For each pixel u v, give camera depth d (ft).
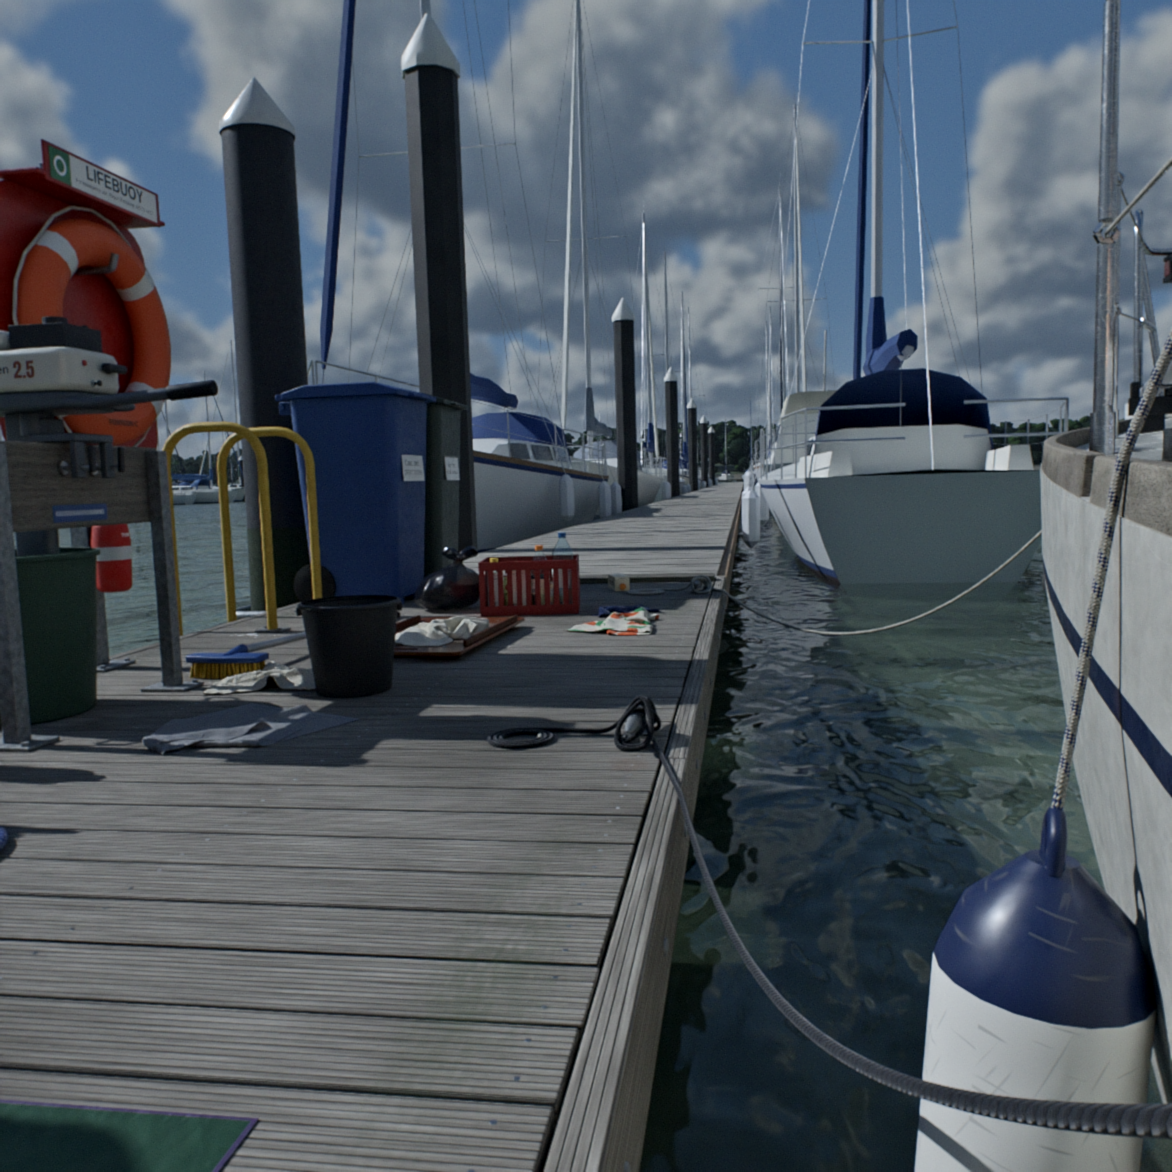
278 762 6.497
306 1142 2.707
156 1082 3.004
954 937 2.362
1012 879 2.324
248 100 15.720
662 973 4.310
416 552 15.394
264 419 16.059
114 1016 3.392
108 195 9.739
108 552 9.955
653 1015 3.897
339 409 14.369
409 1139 2.707
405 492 14.843
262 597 16.383
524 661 9.899
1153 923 2.160
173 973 3.687
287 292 16.051
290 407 14.567
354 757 6.563
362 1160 2.628
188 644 11.666
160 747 6.803
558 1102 2.876
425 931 3.969
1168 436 3.185
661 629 11.740
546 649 10.585
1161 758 1.891
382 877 4.529
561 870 4.552
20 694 7.078
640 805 5.421
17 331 7.613
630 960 3.674
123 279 10.152
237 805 5.634
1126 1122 1.075
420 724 7.424
